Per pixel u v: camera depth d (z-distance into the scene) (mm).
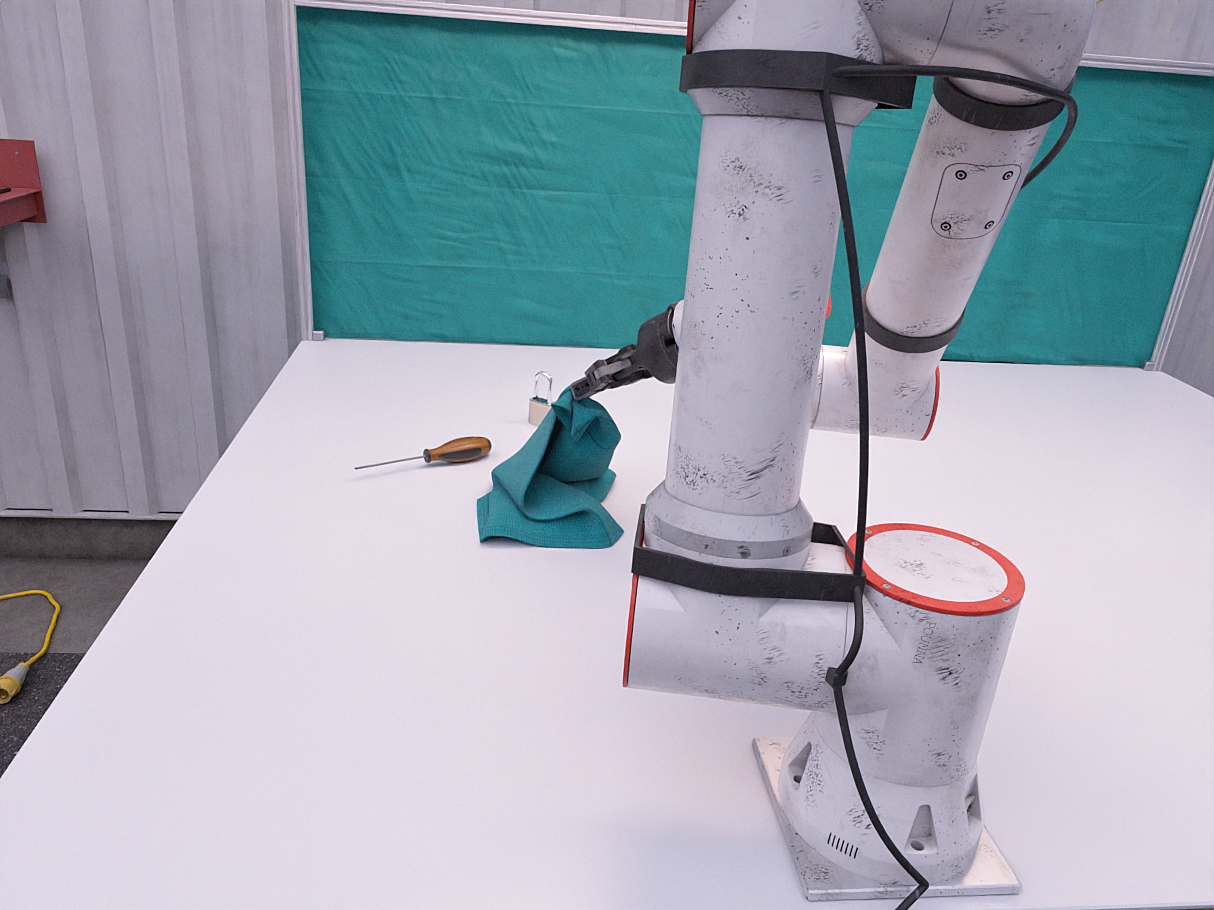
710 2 508
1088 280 1828
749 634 597
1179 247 1818
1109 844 696
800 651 595
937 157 610
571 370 1644
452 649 864
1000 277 1806
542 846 657
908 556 629
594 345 1782
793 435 583
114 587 2473
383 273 1694
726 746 767
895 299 712
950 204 625
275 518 1072
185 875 615
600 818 685
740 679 607
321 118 1577
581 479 1147
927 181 627
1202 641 965
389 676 821
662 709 805
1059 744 798
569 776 723
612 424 1077
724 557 583
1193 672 911
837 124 530
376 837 655
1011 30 505
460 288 1715
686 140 1647
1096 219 1780
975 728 617
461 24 1543
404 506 1122
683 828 682
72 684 783
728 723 794
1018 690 865
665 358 961
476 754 738
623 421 1432
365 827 662
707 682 613
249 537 1028
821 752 661
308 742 738
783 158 526
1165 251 1822
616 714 795
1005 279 1809
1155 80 1686
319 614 901
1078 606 1013
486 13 1518
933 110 601
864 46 509
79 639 2256
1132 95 1694
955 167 604
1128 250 1813
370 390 1482
